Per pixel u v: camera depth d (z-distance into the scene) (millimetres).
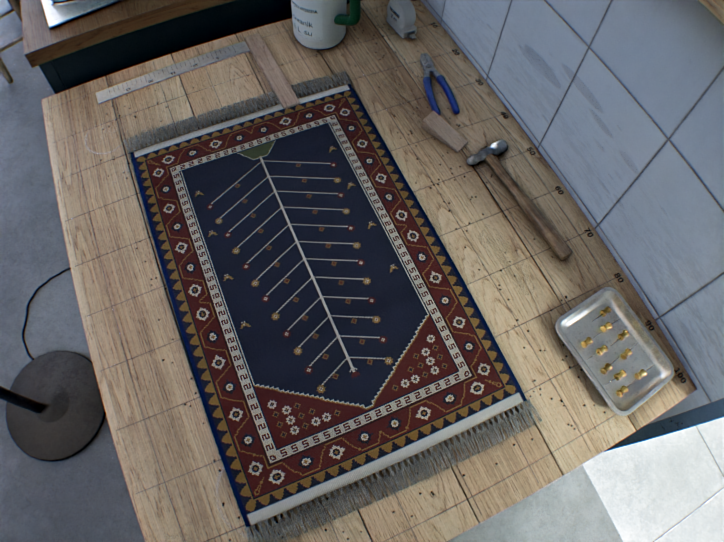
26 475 1359
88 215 893
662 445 1478
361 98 1032
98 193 913
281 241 875
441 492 724
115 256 860
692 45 589
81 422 1414
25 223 1712
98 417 1430
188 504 701
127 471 714
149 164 932
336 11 1007
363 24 1132
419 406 767
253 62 1066
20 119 1914
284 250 868
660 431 939
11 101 1956
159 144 956
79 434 1402
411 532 699
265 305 825
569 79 840
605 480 1431
